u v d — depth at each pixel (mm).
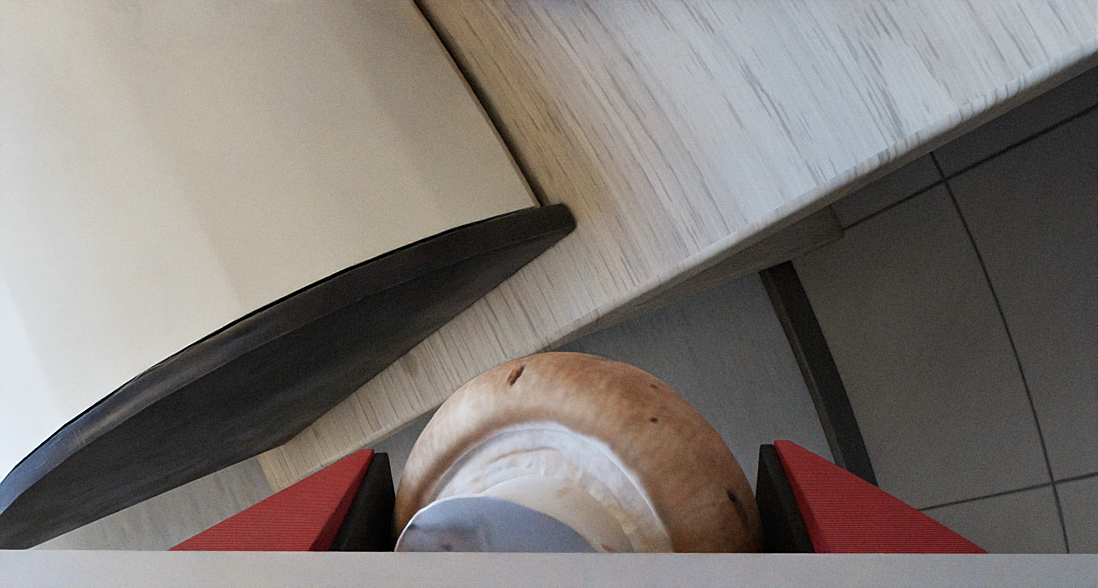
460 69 228
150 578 54
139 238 223
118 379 233
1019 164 452
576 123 200
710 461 75
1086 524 505
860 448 740
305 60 212
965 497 640
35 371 249
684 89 163
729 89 152
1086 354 458
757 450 692
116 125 220
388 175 211
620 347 648
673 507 74
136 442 265
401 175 211
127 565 56
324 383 312
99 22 218
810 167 143
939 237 567
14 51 229
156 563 55
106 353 233
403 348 308
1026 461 557
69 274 234
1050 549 553
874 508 65
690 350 678
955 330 590
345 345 255
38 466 254
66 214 230
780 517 75
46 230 235
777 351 728
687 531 73
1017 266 498
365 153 211
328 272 211
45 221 234
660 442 75
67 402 244
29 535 366
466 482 91
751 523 76
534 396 85
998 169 475
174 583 52
